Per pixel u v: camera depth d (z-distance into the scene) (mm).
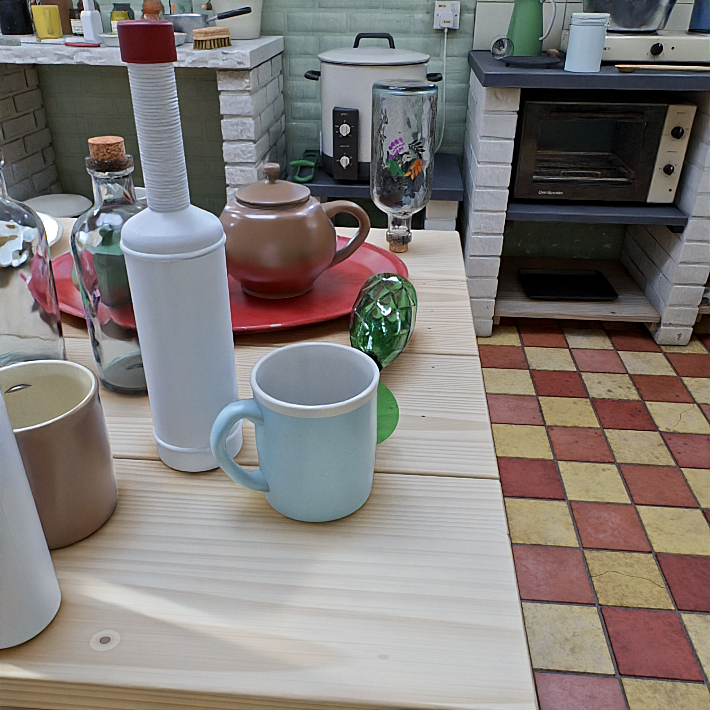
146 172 399
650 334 2377
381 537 431
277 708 341
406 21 2376
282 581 399
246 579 400
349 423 407
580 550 1480
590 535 1515
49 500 398
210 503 458
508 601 388
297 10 2387
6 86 2361
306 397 481
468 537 432
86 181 2754
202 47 1951
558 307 2322
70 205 2370
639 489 1652
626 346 2292
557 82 1875
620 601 1357
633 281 2525
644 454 1773
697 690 1190
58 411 455
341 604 385
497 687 341
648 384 2079
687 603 1354
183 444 472
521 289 2453
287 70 2487
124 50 365
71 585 396
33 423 454
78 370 433
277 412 402
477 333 2329
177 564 410
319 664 352
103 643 362
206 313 430
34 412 451
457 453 508
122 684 343
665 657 1246
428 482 478
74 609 381
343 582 399
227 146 2100
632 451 1784
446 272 817
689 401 1998
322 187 2184
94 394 405
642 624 1308
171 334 428
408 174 797
